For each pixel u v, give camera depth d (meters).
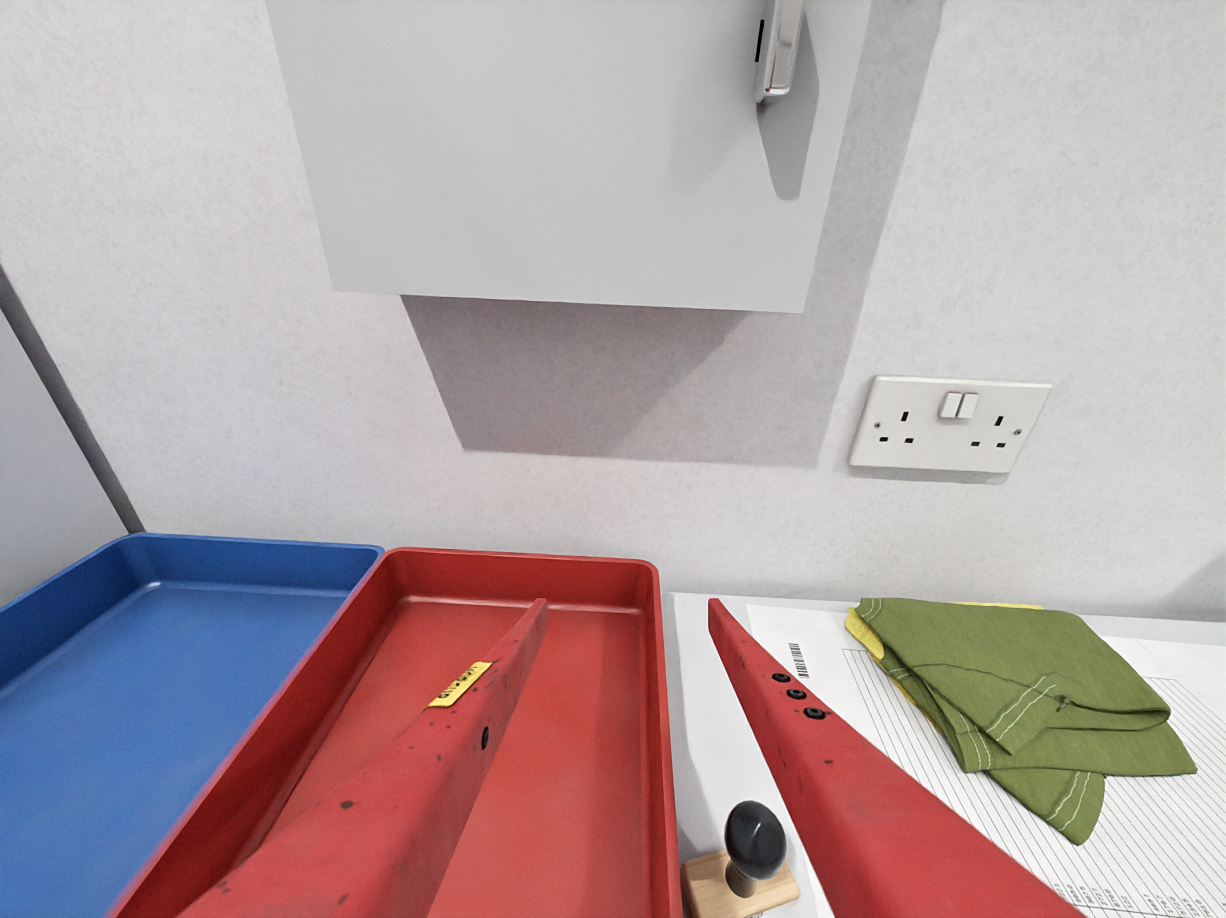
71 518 0.417
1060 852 0.285
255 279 0.360
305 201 0.334
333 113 0.243
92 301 0.373
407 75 0.234
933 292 0.347
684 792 0.308
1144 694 0.340
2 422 0.367
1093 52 0.280
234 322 0.377
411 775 0.064
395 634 0.411
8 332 0.368
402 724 0.339
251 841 0.271
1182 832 0.298
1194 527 0.436
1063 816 0.296
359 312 0.370
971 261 0.336
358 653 0.379
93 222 0.345
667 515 0.451
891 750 0.338
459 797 0.069
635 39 0.224
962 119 0.298
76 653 0.381
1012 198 0.317
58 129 0.318
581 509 0.451
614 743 0.333
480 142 0.246
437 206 0.261
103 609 0.414
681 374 0.384
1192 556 0.452
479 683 0.090
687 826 0.291
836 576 0.479
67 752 0.313
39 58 0.300
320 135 0.247
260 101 0.307
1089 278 0.339
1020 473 0.416
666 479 0.432
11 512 0.376
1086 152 0.304
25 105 0.312
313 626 0.416
